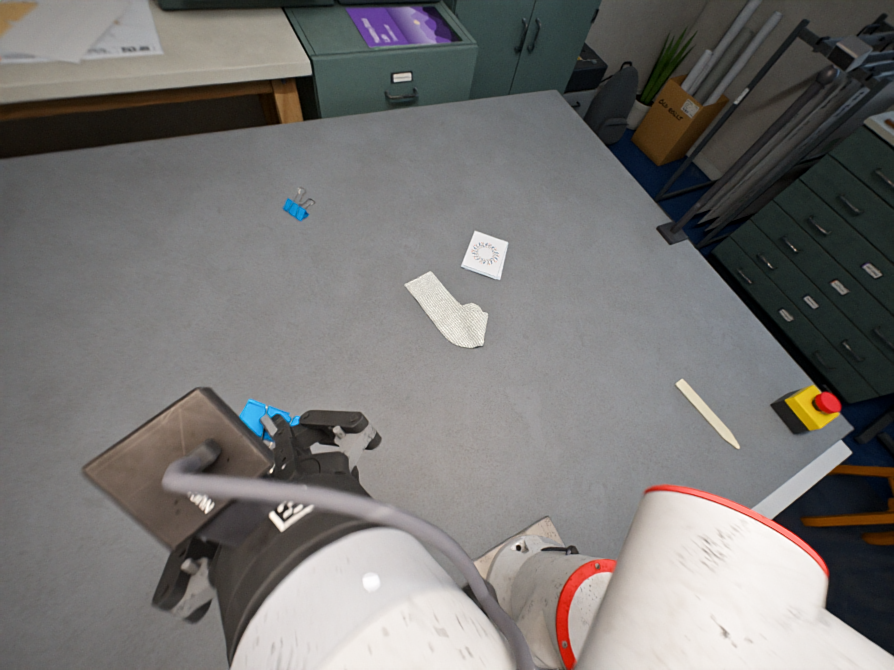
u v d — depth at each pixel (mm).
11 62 790
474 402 658
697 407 725
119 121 1481
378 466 583
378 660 95
